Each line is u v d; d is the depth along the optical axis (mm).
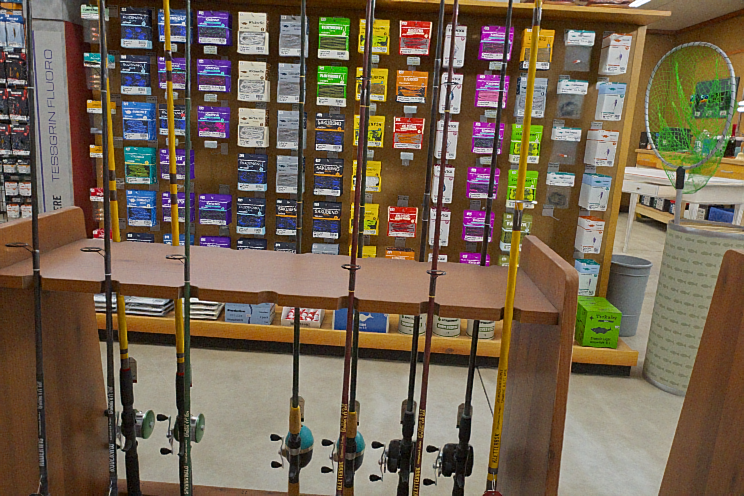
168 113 966
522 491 903
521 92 2493
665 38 7457
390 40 2634
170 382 2216
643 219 7394
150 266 882
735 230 2381
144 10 2493
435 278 770
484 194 2582
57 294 973
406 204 2795
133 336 2579
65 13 2498
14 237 851
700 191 3983
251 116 2566
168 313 2624
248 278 849
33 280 800
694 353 2303
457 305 779
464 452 1106
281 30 2485
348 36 2505
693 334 2293
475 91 2668
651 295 3840
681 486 1096
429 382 2349
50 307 955
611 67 2473
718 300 1015
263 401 2112
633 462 1854
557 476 781
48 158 2619
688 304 2289
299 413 1110
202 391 2160
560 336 763
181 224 2866
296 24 2479
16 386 878
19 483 900
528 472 875
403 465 1125
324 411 2066
